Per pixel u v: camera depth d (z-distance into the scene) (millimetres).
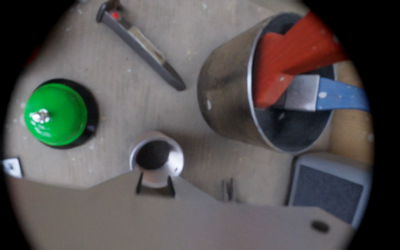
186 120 214
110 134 185
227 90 146
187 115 213
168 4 174
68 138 143
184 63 197
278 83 100
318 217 55
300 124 198
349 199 199
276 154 289
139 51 164
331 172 228
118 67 172
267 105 125
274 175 299
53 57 146
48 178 170
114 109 181
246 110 132
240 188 275
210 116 197
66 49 149
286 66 82
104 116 179
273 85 102
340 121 320
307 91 170
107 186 78
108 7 134
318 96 163
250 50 116
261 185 292
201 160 236
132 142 190
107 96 175
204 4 188
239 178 269
